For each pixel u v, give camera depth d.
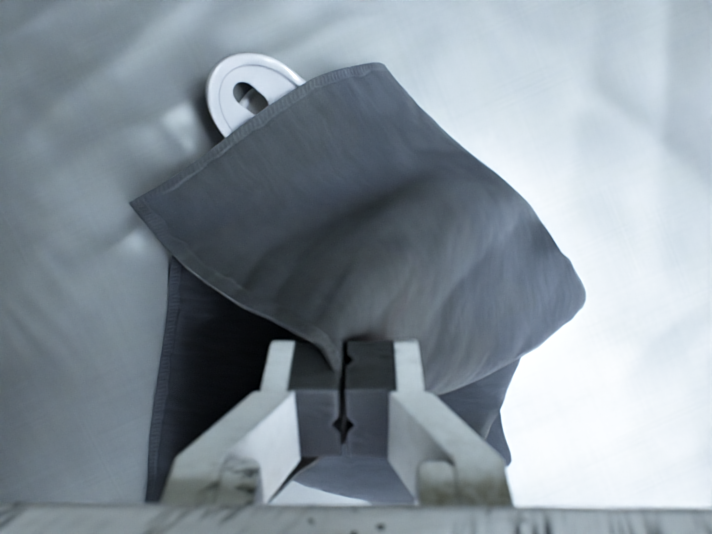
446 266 0.162
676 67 0.233
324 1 0.227
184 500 0.088
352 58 0.229
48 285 0.233
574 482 0.247
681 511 0.078
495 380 0.231
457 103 0.232
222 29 0.227
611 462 0.247
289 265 0.150
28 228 0.231
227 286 0.151
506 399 0.243
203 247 0.171
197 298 0.231
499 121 0.233
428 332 0.156
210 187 0.189
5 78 0.226
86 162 0.230
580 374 0.243
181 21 0.226
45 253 0.232
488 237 0.179
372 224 0.158
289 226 0.177
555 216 0.237
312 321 0.124
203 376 0.236
